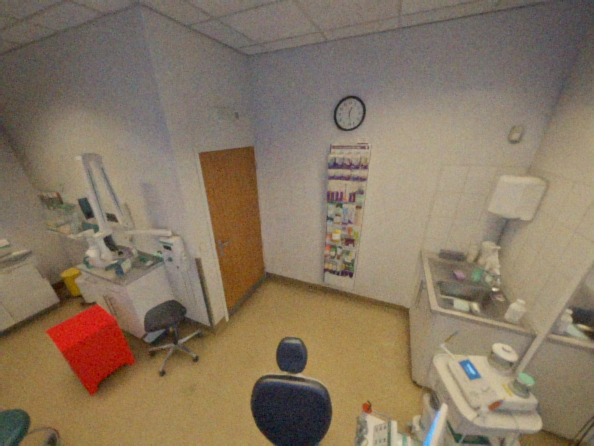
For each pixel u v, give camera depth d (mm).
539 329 1446
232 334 2623
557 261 1394
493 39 1661
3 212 2868
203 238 2219
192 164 1961
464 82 1813
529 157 1830
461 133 1944
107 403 1981
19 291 2708
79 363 1915
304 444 1282
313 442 1263
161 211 2129
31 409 1952
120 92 1754
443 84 1868
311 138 2478
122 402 1986
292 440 1285
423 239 2407
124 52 1591
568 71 1578
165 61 1607
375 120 2165
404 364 2242
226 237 2528
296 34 1906
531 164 1838
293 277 3390
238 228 2712
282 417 1280
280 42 2070
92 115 1993
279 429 1288
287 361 1217
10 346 2545
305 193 2767
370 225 2591
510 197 1702
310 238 2994
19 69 2162
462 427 1208
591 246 1187
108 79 1751
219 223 2385
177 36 1659
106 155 2135
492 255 1935
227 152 2328
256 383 1271
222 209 2394
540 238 1577
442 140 2016
